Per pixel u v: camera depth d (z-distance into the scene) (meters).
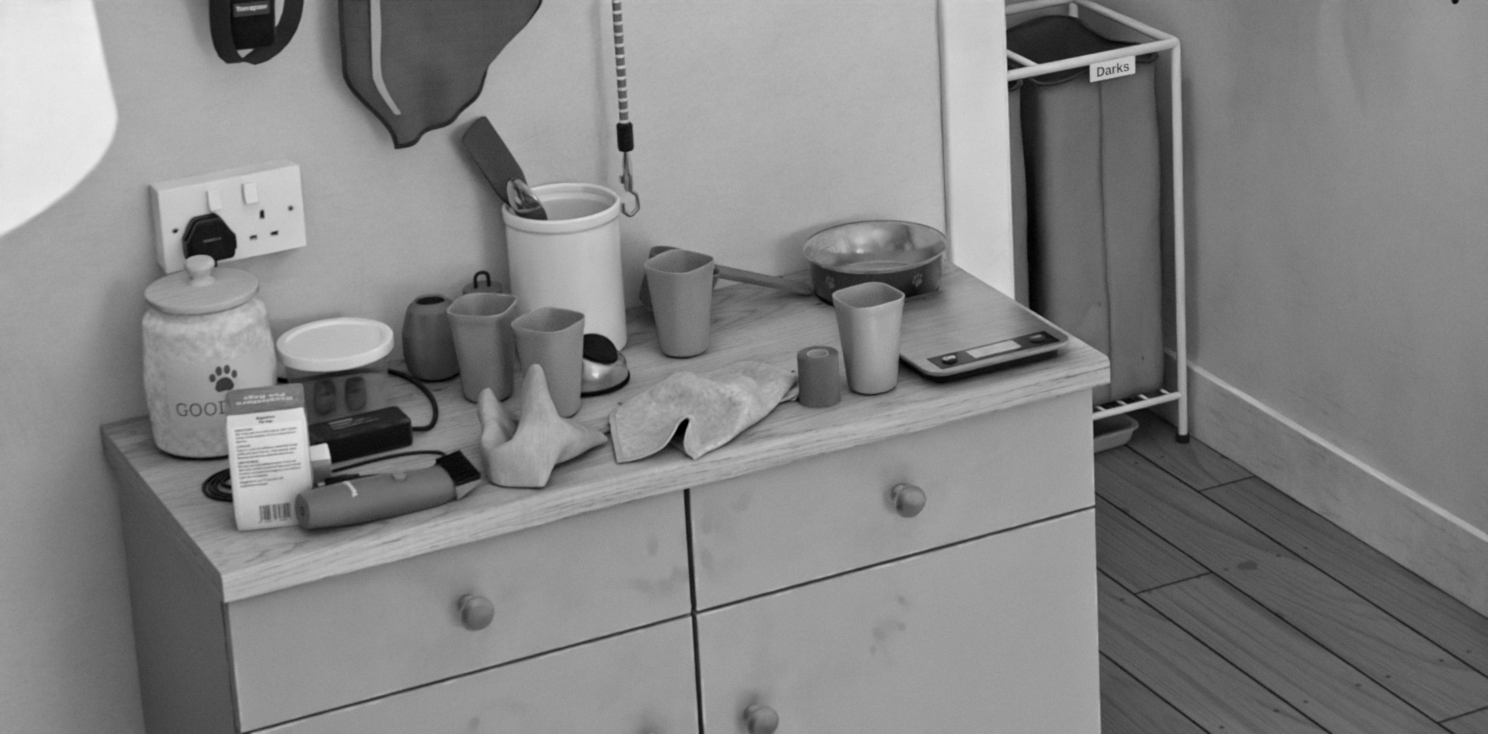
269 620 3.198
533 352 3.433
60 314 3.448
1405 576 4.984
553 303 3.579
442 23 3.516
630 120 3.708
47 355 3.452
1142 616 4.891
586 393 3.513
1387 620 4.851
